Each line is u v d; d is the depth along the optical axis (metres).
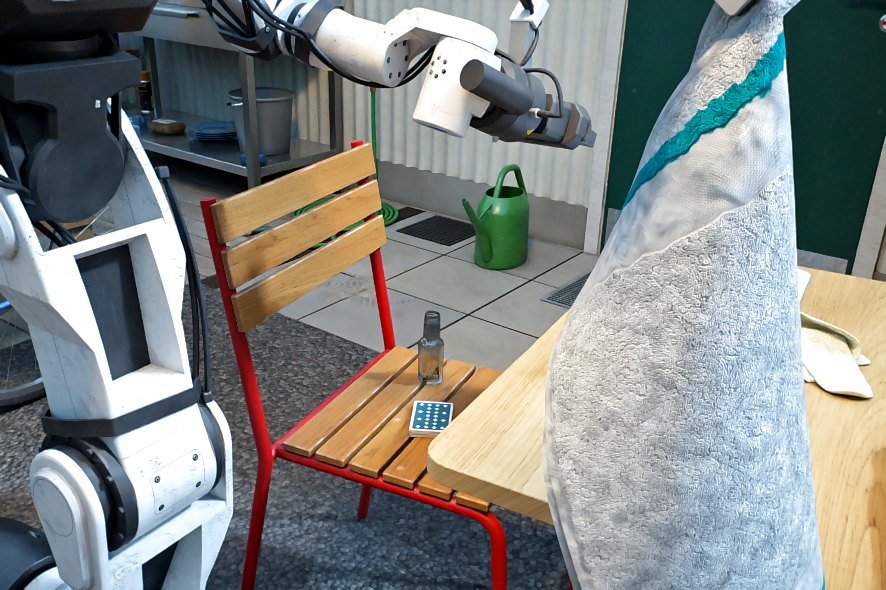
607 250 0.442
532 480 0.728
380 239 1.525
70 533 0.867
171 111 4.587
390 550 1.747
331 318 2.763
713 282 0.391
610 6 3.025
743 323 0.395
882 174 2.668
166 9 3.564
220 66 4.414
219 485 1.012
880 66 2.593
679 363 0.404
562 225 3.440
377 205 1.512
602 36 3.096
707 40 0.392
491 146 3.531
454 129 0.952
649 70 3.023
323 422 1.335
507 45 3.357
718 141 0.379
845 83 2.663
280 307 1.267
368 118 3.887
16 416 2.177
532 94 0.971
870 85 2.624
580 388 0.441
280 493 1.911
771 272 0.392
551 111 1.047
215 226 1.148
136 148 0.882
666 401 0.411
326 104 4.040
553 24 3.196
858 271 2.798
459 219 3.747
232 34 0.996
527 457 0.760
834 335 0.961
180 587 1.064
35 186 0.792
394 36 0.963
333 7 1.007
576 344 0.446
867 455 0.780
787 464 0.432
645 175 0.414
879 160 2.672
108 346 0.894
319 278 1.356
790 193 0.390
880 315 1.070
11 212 0.773
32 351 2.501
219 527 1.020
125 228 0.931
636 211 0.415
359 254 1.463
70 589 1.168
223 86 4.427
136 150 0.881
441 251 3.369
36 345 0.880
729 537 0.433
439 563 1.715
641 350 0.412
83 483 0.846
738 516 0.429
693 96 0.390
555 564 1.723
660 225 0.400
